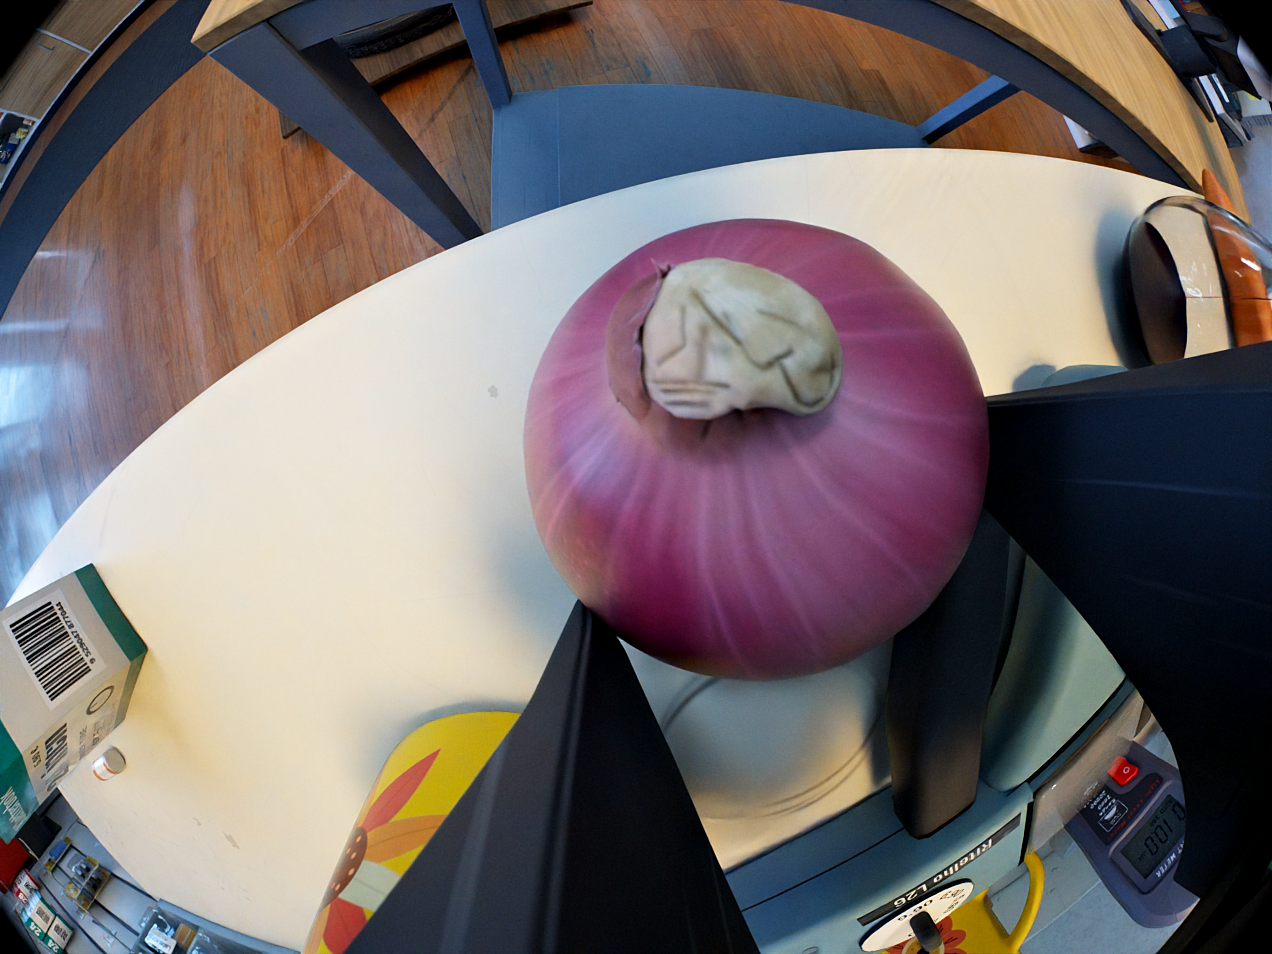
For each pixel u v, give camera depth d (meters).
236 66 0.102
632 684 0.063
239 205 0.781
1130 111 0.097
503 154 0.715
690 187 0.091
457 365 0.096
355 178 0.814
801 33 0.787
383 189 0.313
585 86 0.609
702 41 0.791
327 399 0.095
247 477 0.097
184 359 0.855
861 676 0.122
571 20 0.754
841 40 0.793
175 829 0.129
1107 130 0.132
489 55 0.521
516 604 0.109
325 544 0.102
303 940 0.156
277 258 0.836
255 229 0.807
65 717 0.054
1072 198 0.094
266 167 0.766
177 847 0.134
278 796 0.121
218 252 0.803
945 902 0.100
